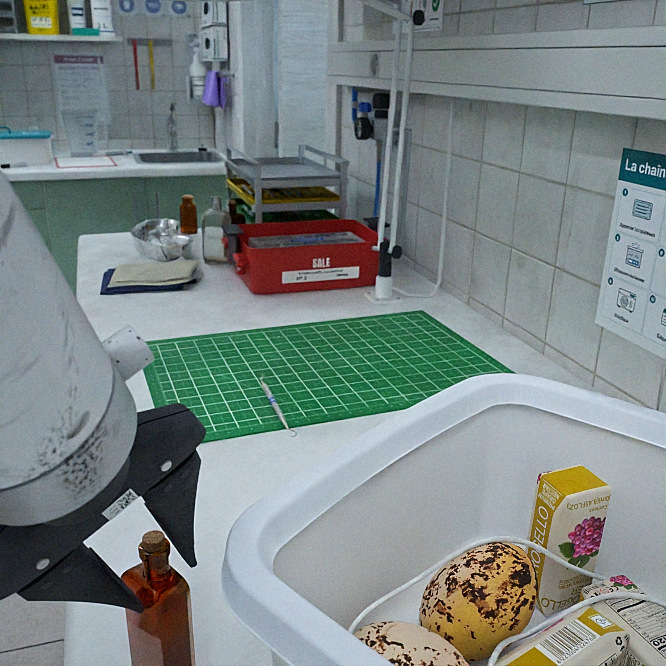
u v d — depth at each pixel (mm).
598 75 742
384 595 486
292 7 2559
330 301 1169
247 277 1201
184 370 893
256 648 476
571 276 899
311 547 407
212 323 1061
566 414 517
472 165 1108
